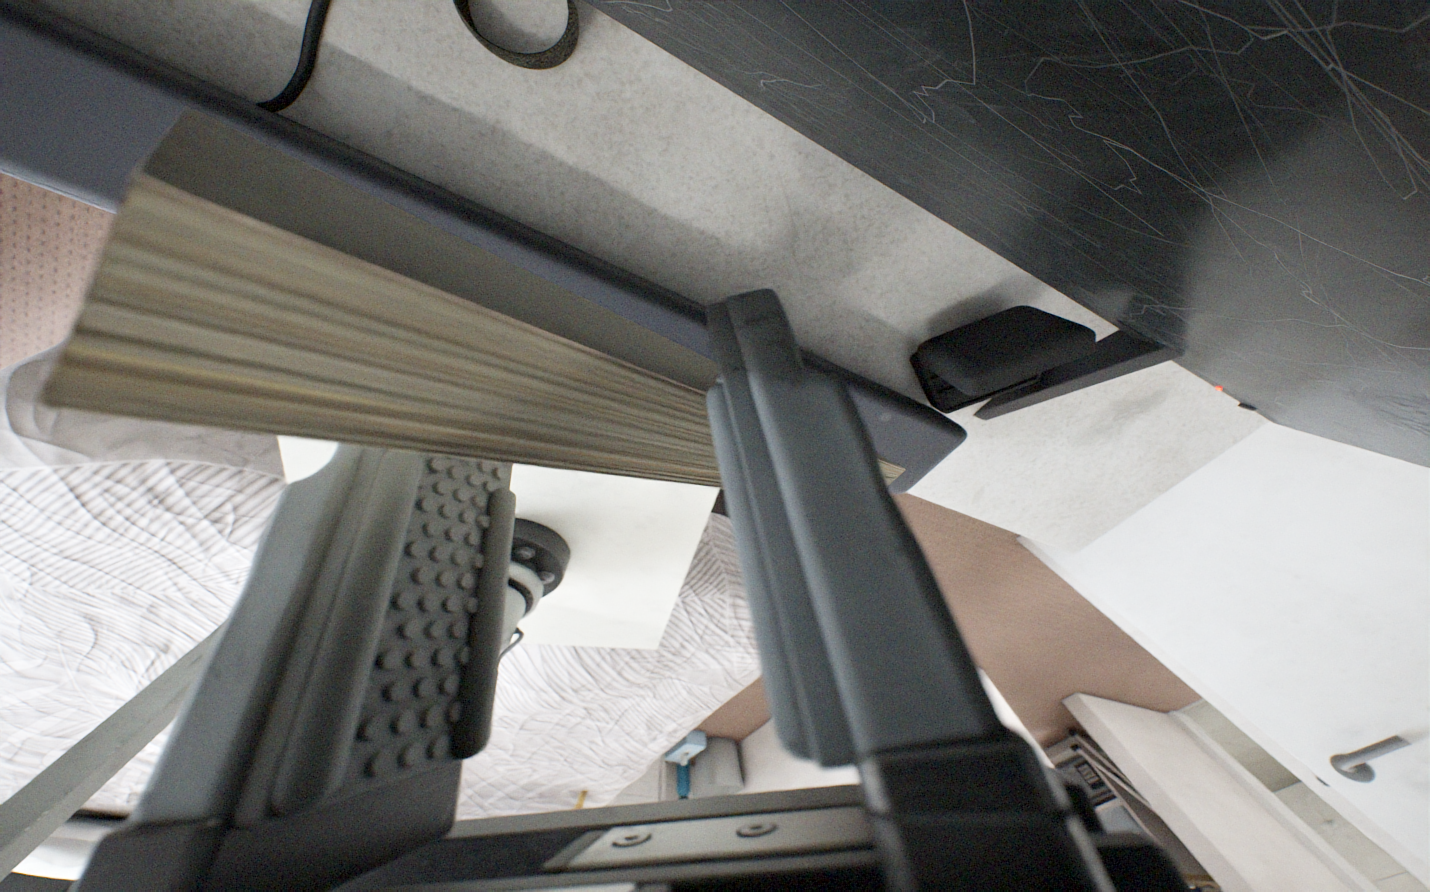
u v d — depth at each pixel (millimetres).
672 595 747
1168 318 257
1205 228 157
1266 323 206
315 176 86
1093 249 215
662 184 306
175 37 250
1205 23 90
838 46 153
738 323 64
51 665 956
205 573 879
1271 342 224
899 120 182
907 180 239
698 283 342
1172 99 111
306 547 57
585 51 267
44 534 792
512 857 57
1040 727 2801
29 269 1085
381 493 61
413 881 58
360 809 51
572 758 1362
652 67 274
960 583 2002
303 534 58
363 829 51
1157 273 208
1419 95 85
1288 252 148
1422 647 915
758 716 2448
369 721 52
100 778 367
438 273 51
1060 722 2789
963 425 431
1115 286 247
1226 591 1188
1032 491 484
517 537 598
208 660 51
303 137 227
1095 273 243
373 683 54
